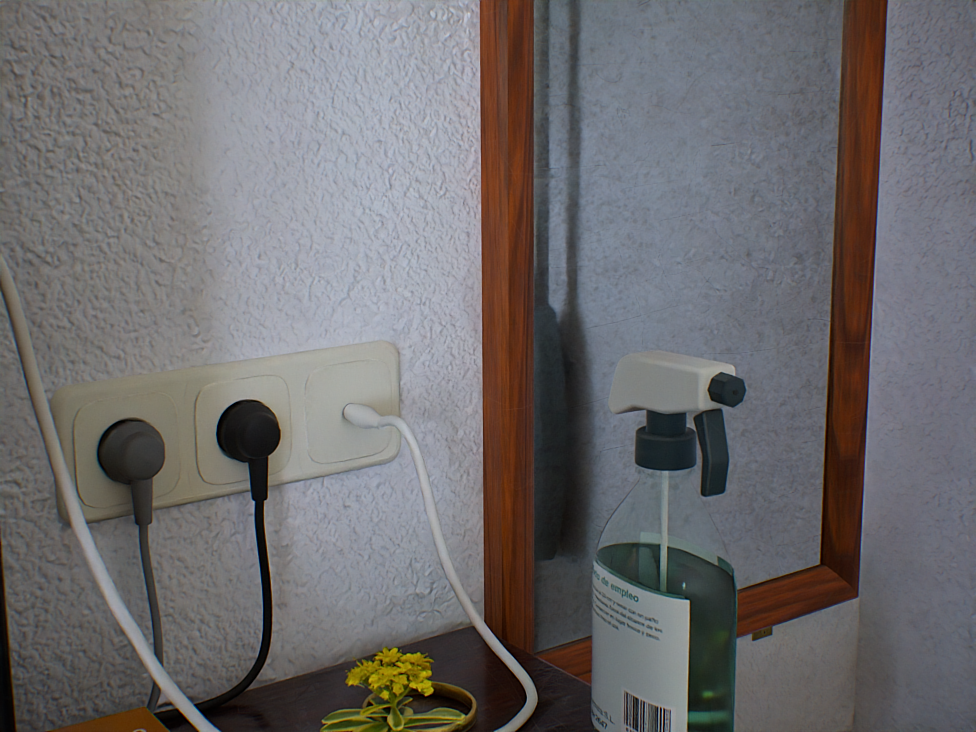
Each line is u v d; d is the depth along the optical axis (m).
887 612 1.342
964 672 1.281
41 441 0.871
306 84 0.936
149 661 0.724
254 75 0.913
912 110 1.248
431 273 1.018
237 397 0.931
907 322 1.281
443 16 0.988
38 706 0.897
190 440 0.919
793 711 1.336
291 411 0.959
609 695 0.834
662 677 0.795
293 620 0.997
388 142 0.979
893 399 1.304
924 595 1.305
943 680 1.301
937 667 1.304
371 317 0.994
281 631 0.993
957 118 1.214
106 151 0.865
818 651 1.343
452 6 0.991
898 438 1.306
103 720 0.786
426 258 1.013
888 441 1.315
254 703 0.939
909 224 1.266
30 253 0.848
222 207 0.915
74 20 0.841
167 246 0.898
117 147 0.868
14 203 0.838
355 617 1.028
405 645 1.028
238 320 0.935
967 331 1.233
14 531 0.870
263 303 0.943
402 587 1.048
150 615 0.933
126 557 0.916
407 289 1.008
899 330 1.289
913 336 1.278
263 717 0.919
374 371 0.990
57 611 0.895
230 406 0.933
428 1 0.979
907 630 1.326
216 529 0.950
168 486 0.913
